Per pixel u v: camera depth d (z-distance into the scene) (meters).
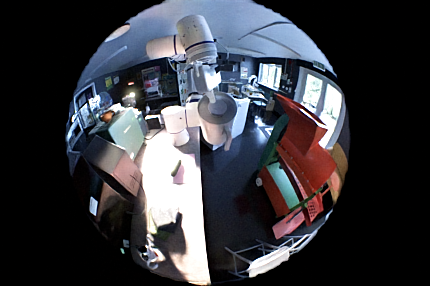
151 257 0.149
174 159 0.707
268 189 1.195
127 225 0.276
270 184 1.157
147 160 0.694
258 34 1.097
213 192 1.365
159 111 1.419
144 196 0.474
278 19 0.310
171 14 0.507
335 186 0.475
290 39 0.729
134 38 0.833
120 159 0.387
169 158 0.713
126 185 0.395
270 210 1.056
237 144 2.167
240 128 2.300
